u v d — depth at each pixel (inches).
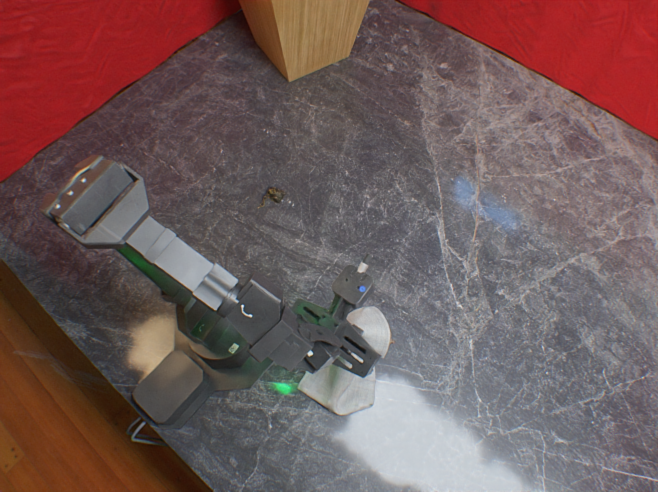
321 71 46.76
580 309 34.99
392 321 34.36
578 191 40.28
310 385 31.72
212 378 31.78
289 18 37.67
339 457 29.85
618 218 39.01
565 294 35.57
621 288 35.87
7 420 56.69
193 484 54.05
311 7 37.97
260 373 32.02
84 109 42.93
